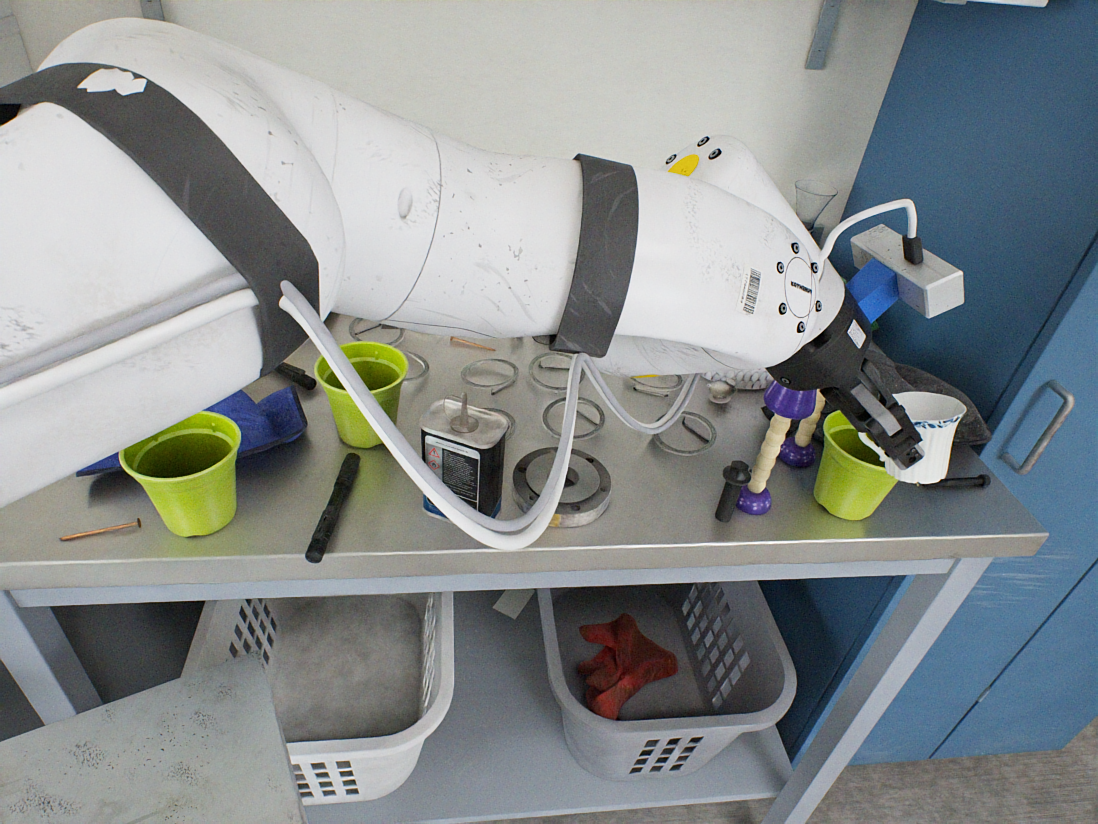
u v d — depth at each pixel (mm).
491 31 933
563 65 968
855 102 1043
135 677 1103
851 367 465
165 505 590
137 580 613
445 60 948
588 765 1152
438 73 957
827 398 501
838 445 733
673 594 1457
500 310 294
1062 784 1439
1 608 645
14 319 159
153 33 205
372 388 766
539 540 654
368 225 251
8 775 609
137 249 164
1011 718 1311
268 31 905
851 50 997
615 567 674
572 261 283
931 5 937
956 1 721
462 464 612
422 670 1277
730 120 1039
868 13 970
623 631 1356
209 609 1062
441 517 661
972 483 764
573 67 971
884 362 799
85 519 630
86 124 157
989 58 837
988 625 1099
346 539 636
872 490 674
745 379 873
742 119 1040
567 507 666
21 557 591
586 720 970
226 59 215
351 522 653
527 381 861
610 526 676
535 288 287
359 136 248
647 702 1288
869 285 469
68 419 179
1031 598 1065
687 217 292
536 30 938
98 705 804
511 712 1255
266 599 1274
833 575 763
